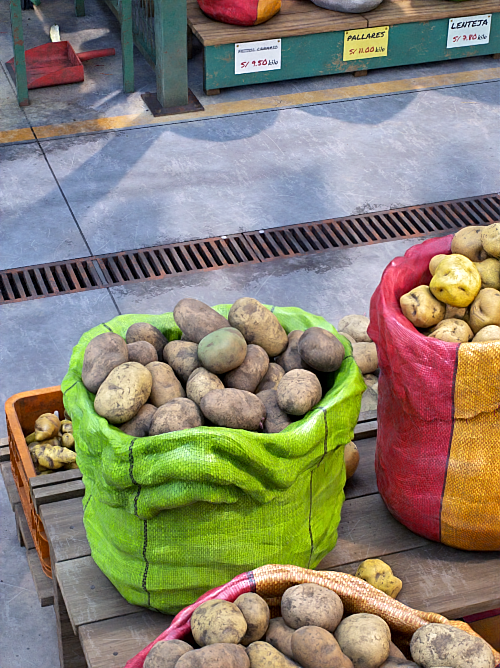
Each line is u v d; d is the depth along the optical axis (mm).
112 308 3352
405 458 1923
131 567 1814
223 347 1759
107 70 4541
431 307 1846
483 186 3900
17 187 3859
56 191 3843
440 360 1787
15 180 3894
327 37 4388
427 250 2014
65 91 4399
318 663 1443
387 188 3883
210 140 4121
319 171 3964
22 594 2546
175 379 1786
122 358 1765
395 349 1828
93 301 3377
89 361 1761
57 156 4021
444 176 3948
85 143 4093
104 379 1745
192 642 1549
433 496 1930
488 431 1837
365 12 4451
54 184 3877
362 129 4197
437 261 1906
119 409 1702
